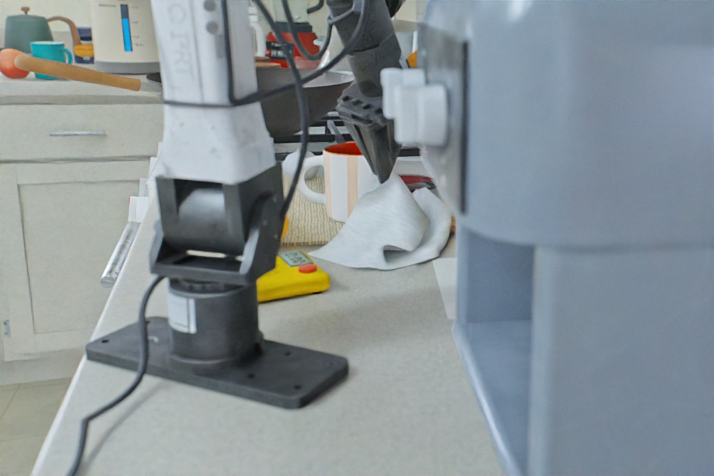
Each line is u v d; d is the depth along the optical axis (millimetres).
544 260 388
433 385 605
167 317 693
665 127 380
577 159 376
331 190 990
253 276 593
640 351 407
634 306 400
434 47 481
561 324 394
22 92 2252
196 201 597
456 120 408
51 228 2381
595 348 401
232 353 604
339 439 532
